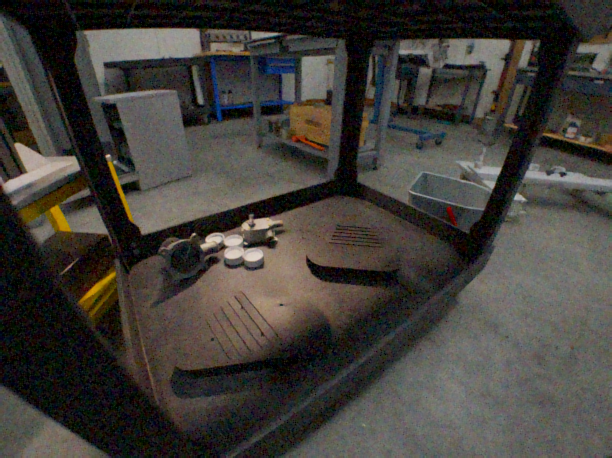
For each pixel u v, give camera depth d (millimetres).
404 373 635
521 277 935
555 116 3054
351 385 450
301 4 418
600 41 2431
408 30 597
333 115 1462
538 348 676
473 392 586
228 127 3231
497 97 3443
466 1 332
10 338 104
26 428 479
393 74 1543
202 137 2774
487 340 709
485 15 391
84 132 518
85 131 518
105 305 649
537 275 943
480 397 574
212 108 3553
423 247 798
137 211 1341
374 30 645
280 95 4320
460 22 431
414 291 640
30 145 2206
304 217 945
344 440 510
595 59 2527
